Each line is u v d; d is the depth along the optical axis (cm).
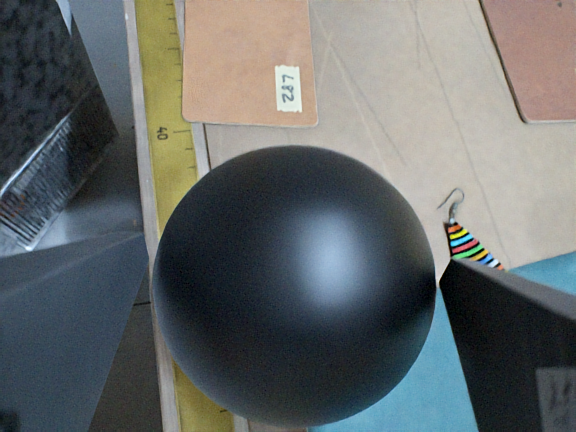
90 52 119.9
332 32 25.2
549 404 7.0
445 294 11.7
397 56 25.4
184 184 20.6
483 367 9.4
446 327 20.3
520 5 28.2
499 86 25.9
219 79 22.7
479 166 23.7
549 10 28.4
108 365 9.7
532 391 7.6
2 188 77.9
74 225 103.6
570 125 25.8
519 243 22.5
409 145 23.4
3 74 64.7
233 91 22.5
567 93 26.3
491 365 9.0
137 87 21.9
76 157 105.4
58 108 81.4
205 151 21.4
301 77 23.5
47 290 6.8
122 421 91.8
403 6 26.8
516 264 22.1
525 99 25.5
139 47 22.7
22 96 70.8
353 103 23.7
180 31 23.5
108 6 125.8
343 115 23.4
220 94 22.4
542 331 7.4
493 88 25.8
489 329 9.2
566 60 27.2
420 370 19.4
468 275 10.4
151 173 20.5
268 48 23.8
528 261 22.3
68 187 99.4
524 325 8.0
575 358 6.6
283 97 22.8
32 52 67.9
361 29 25.6
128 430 91.4
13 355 6.0
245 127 22.2
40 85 73.5
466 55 26.3
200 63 22.8
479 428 9.3
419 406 18.9
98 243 9.6
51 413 7.3
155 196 20.2
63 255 8.1
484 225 22.5
